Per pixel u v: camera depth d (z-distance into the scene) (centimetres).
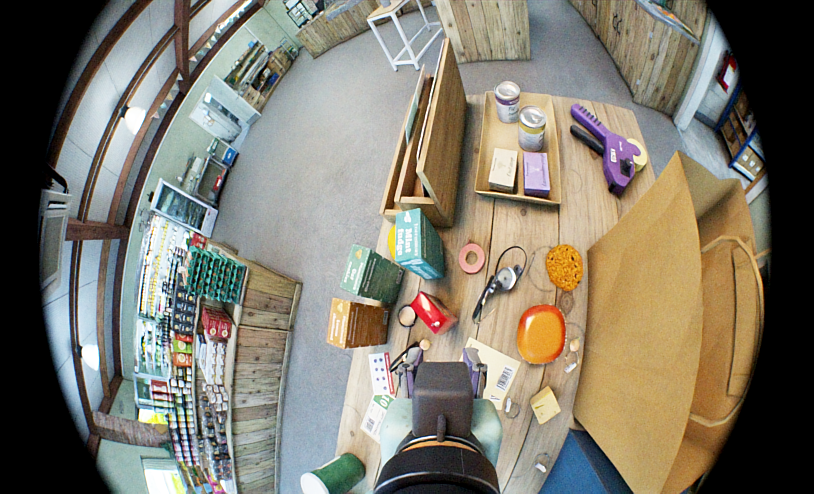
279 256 224.3
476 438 6.2
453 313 41.4
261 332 150.8
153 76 135.1
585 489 10.1
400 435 6.8
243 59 439.7
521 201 41.4
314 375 158.2
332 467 32.1
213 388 107.6
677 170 7.0
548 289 34.4
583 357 26.8
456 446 5.2
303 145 277.0
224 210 403.4
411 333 43.8
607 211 31.6
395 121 202.7
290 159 283.4
